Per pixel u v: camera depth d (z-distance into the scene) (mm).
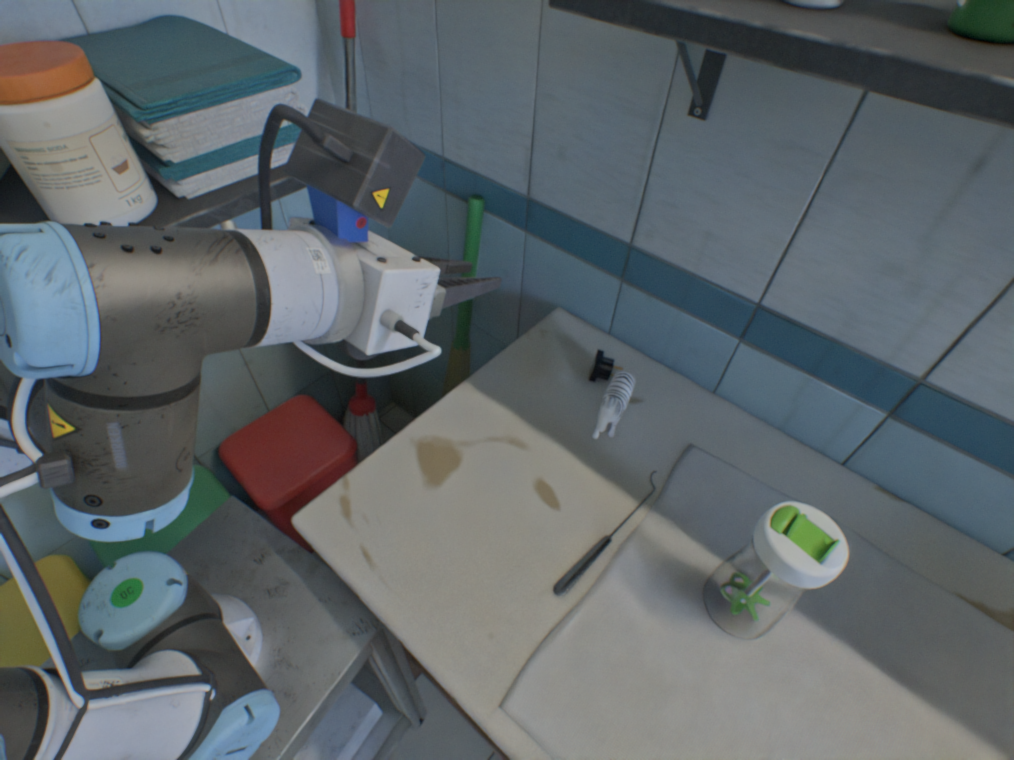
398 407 1823
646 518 693
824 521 490
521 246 968
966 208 515
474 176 949
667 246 762
